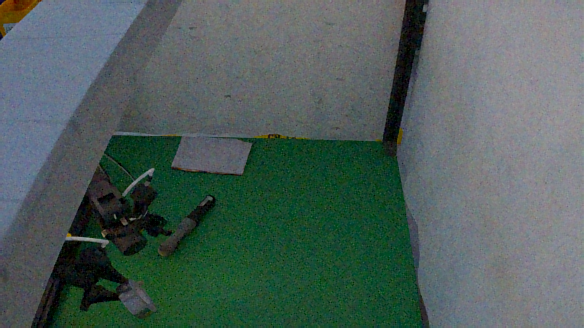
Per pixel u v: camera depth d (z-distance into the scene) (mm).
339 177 1563
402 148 1609
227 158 1611
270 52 1474
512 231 698
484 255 815
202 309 1205
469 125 956
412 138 1498
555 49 587
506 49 744
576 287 510
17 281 69
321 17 1370
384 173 1578
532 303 622
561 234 569
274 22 1395
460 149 1013
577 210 534
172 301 1220
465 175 937
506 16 753
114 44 112
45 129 88
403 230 1402
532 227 643
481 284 810
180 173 1572
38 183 78
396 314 1196
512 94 722
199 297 1232
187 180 1549
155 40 136
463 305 889
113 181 1542
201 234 1387
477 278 828
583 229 515
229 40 1442
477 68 911
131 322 1170
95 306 1200
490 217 822
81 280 975
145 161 1613
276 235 1388
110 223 1049
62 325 1152
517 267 691
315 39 1422
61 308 1189
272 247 1356
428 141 1255
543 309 584
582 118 515
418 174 1353
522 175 694
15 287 69
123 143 1682
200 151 1636
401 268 1303
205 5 1352
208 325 1171
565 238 557
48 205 80
